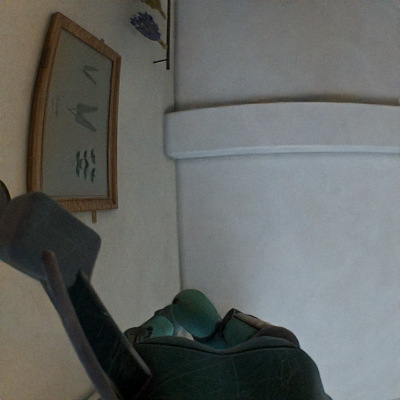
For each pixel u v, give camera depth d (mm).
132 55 1098
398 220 1247
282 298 1498
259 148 1340
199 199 1629
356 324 1345
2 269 499
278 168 1476
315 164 1406
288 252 1479
